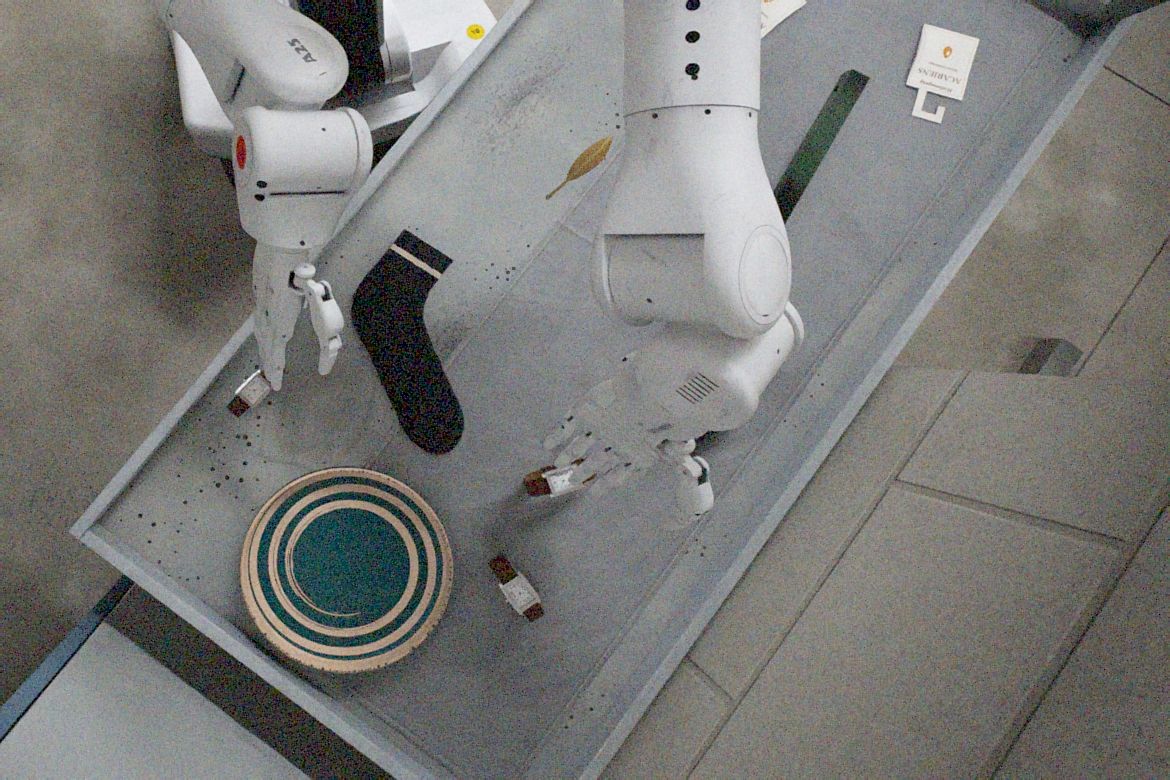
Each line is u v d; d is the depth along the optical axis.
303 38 0.595
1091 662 0.441
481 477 0.771
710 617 0.723
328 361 0.639
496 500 0.768
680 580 0.757
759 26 0.463
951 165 0.820
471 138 0.829
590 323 0.795
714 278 0.429
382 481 0.760
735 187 0.440
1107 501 0.499
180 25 0.625
